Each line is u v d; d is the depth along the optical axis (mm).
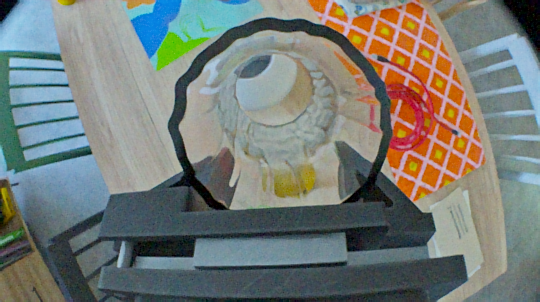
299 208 76
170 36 499
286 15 476
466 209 536
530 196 1202
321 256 71
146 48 507
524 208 1226
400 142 511
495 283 1359
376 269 64
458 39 1046
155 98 535
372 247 82
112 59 517
